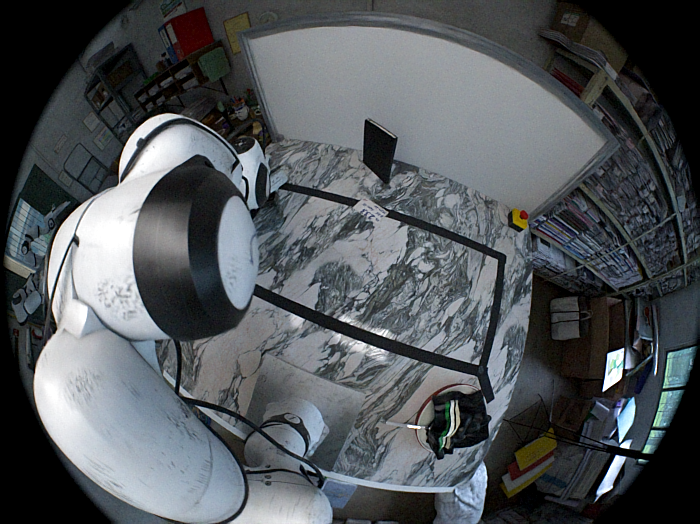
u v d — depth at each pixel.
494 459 0.915
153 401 0.052
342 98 0.521
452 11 0.274
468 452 0.400
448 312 0.547
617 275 0.675
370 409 0.466
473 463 0.381
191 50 0.389
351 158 0.726
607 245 0.625
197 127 0.107
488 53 0.210
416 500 0.835
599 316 0.809
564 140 0.286
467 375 0.488
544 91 0.208
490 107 0.359
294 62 0.397
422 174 0.705
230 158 0.173
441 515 0.609
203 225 0.066
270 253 0.601
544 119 0.281
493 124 0.405
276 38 0.300
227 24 0.378
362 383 0.490
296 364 0.503
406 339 0.526
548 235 0.891
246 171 0.362
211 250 0.069
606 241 0.591
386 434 0.440
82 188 0.767
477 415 0.387
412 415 0.457
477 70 0.274
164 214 0.054
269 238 0.617
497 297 0.558
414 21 0.196
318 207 0.652
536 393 1.083
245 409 0.452
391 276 0.580
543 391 1.079
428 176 0.703
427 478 0.376
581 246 0.776
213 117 0.953
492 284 0.572
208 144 0.124
